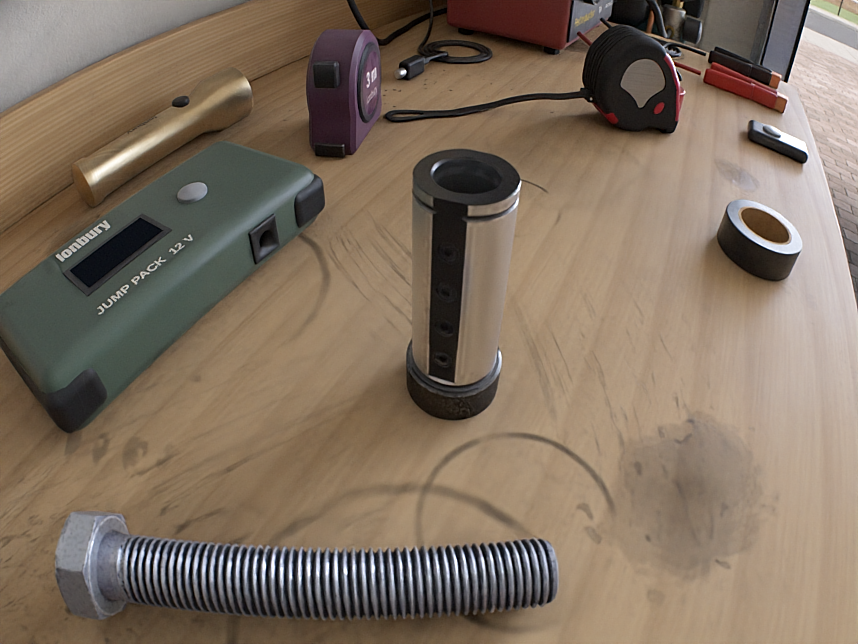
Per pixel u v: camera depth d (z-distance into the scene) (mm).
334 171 319
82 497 157
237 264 228
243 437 183
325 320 227
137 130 303
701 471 177
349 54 300
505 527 163
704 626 135
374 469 177
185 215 223
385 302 236
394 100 405
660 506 167
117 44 331
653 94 363
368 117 341
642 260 266
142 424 182
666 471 177
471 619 141
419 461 180
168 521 156
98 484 162
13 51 255
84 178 272
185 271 202
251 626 135
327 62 292
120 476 165
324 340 219
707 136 399
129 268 196
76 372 163
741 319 237
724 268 266
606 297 244
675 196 318
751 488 170
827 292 257
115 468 167
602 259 265
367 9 547
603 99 361
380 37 546
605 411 197
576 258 264
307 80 307
